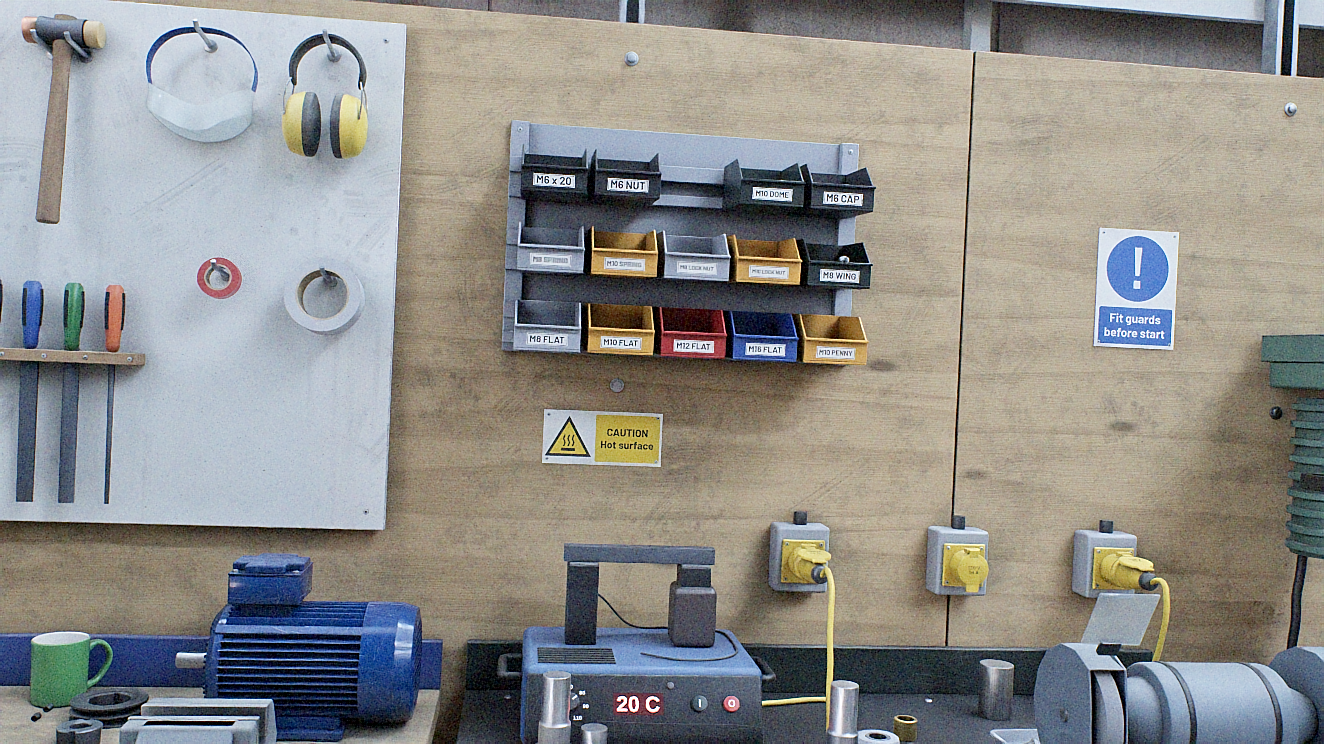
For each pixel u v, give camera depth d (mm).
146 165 1766
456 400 1863
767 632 1931
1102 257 1991
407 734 1621
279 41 1788
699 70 1903
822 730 1721
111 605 1802
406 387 1853
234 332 1786
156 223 1769
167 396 1775
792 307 1924
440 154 1853
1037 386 1983
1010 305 1975
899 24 2210
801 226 1924
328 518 1808
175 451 1778
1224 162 2018
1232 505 2030
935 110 1953
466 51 1856
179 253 1774
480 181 1862
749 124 1914
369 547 1849
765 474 1927
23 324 1710
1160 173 2004
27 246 1747
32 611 1788
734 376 1918
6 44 1739
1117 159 1994
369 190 1808
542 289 1873
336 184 1801
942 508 1965
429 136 1851
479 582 1871
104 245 1761
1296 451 1954
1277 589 2043
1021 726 1783
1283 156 2032
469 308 1863
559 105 1876
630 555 1698
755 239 1914
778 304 1921
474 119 1859
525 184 1688
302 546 1836
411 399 1854
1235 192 2022
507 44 1864
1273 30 2058
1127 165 1997
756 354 1734
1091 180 1989
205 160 1777
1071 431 1991
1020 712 1857
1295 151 2035
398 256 1848
